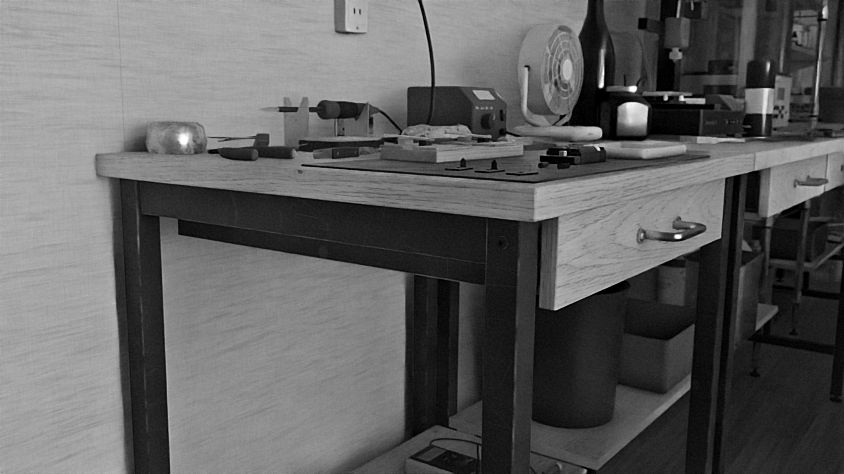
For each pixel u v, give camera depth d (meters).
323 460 1.248
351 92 1.211
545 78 1.329
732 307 1.116
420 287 1.346
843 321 2.153
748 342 2.746
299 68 1.117
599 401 1.389
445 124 1.172
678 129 1.440
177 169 0.792
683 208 0.880
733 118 1.580
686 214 0.891
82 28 0.851
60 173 0.848
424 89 1.187
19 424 0.840
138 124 0.918
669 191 0.836
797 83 3.664
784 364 2.513
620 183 0.683
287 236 0.812
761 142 1.379
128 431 0.951
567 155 0.762
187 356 1.010
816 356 2.599
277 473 1.167
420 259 0.715
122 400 0.940
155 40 0.925
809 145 1.341
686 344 1.635
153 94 0.930
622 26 2.018
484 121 1.156
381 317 1.330
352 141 0.931
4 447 0.830
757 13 1.829
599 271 0.706
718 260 1.048
